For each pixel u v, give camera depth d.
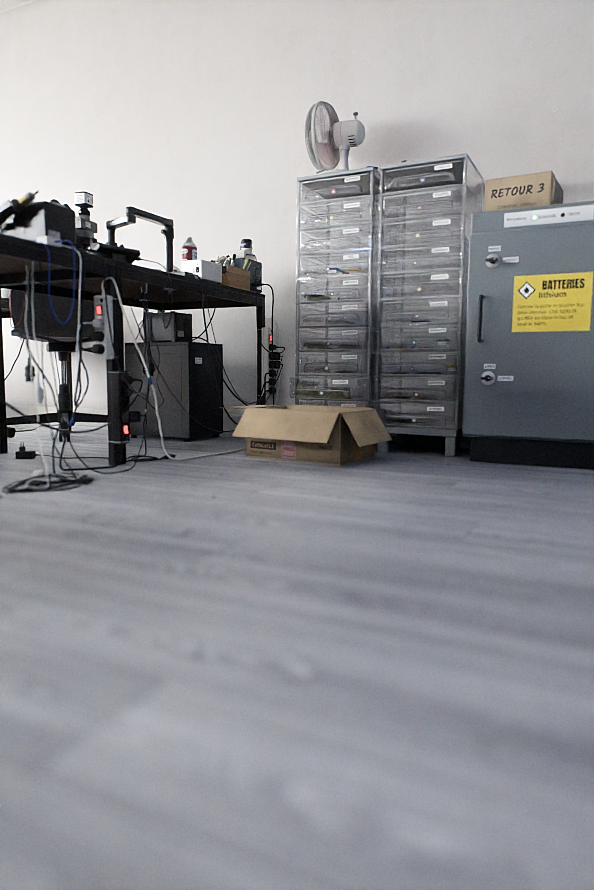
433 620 0.897
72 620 0.887
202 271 2.755
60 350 3.204
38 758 0.572
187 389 3.104
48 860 0.453
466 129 2.878
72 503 1.666
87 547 1.253
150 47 3.582
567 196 2.723
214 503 1.680
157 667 0.749
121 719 0.636
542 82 2.723
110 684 0.707
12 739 0.601
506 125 2.802
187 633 0.846
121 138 3.732
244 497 1.763
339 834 0.480
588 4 2.620
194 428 3.159
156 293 3.087
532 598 0.988
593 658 0.781
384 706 0.665
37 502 1.675
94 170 3.844
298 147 3.246
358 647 0.807
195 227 3.566
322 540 1.319
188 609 0.932
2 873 0.441
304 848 0.466
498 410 2.383
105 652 0.787
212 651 0.793
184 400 3.119
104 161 3.804
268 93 3.291
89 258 2.155
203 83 3.454
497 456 2.477
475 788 0.535
